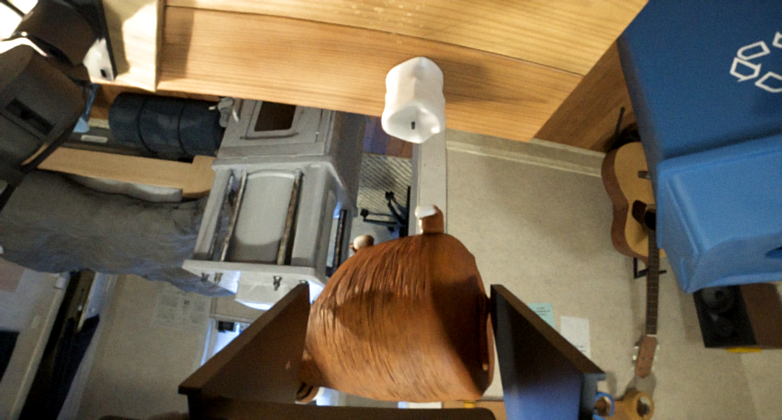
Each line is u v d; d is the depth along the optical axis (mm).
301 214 1072
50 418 2804
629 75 976
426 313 110
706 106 630
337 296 135
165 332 4178
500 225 1513
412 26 370
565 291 1433
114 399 3774
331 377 136
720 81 630
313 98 489
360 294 129
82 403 3583
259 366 84
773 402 1272
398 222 2443
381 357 118
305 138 1167
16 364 2697
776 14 609
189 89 484
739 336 1174
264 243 1080
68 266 2520
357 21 370
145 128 1530
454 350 105
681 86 675
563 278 1455
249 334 83
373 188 2302
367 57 416
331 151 1169
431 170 1549
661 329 1422
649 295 1316
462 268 129
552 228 1544
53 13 308
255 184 1183
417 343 111
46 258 2298
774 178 528
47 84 284
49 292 3021
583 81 1324
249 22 377
